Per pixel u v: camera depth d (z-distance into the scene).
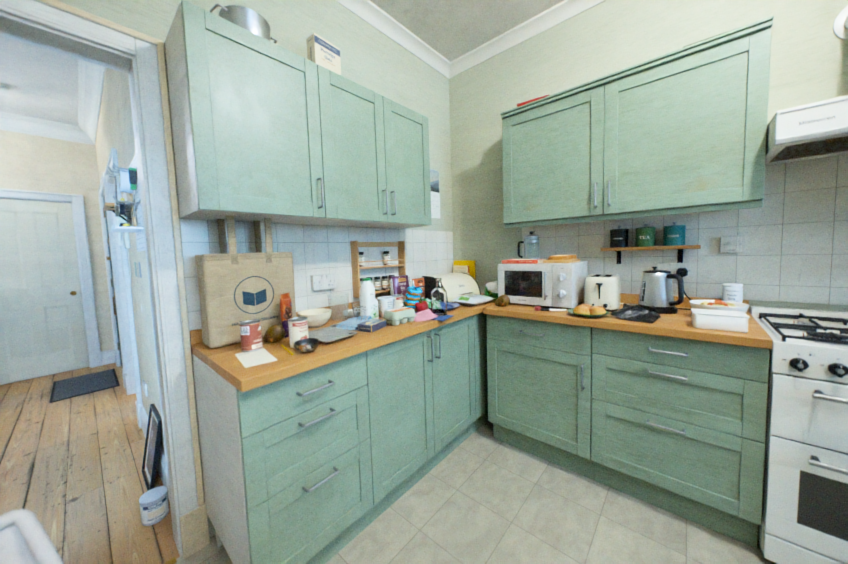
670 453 1.371
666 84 1.480
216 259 1.222
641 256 1.845
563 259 1.783
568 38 2.024
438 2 1.941
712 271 1.643
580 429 1.611
